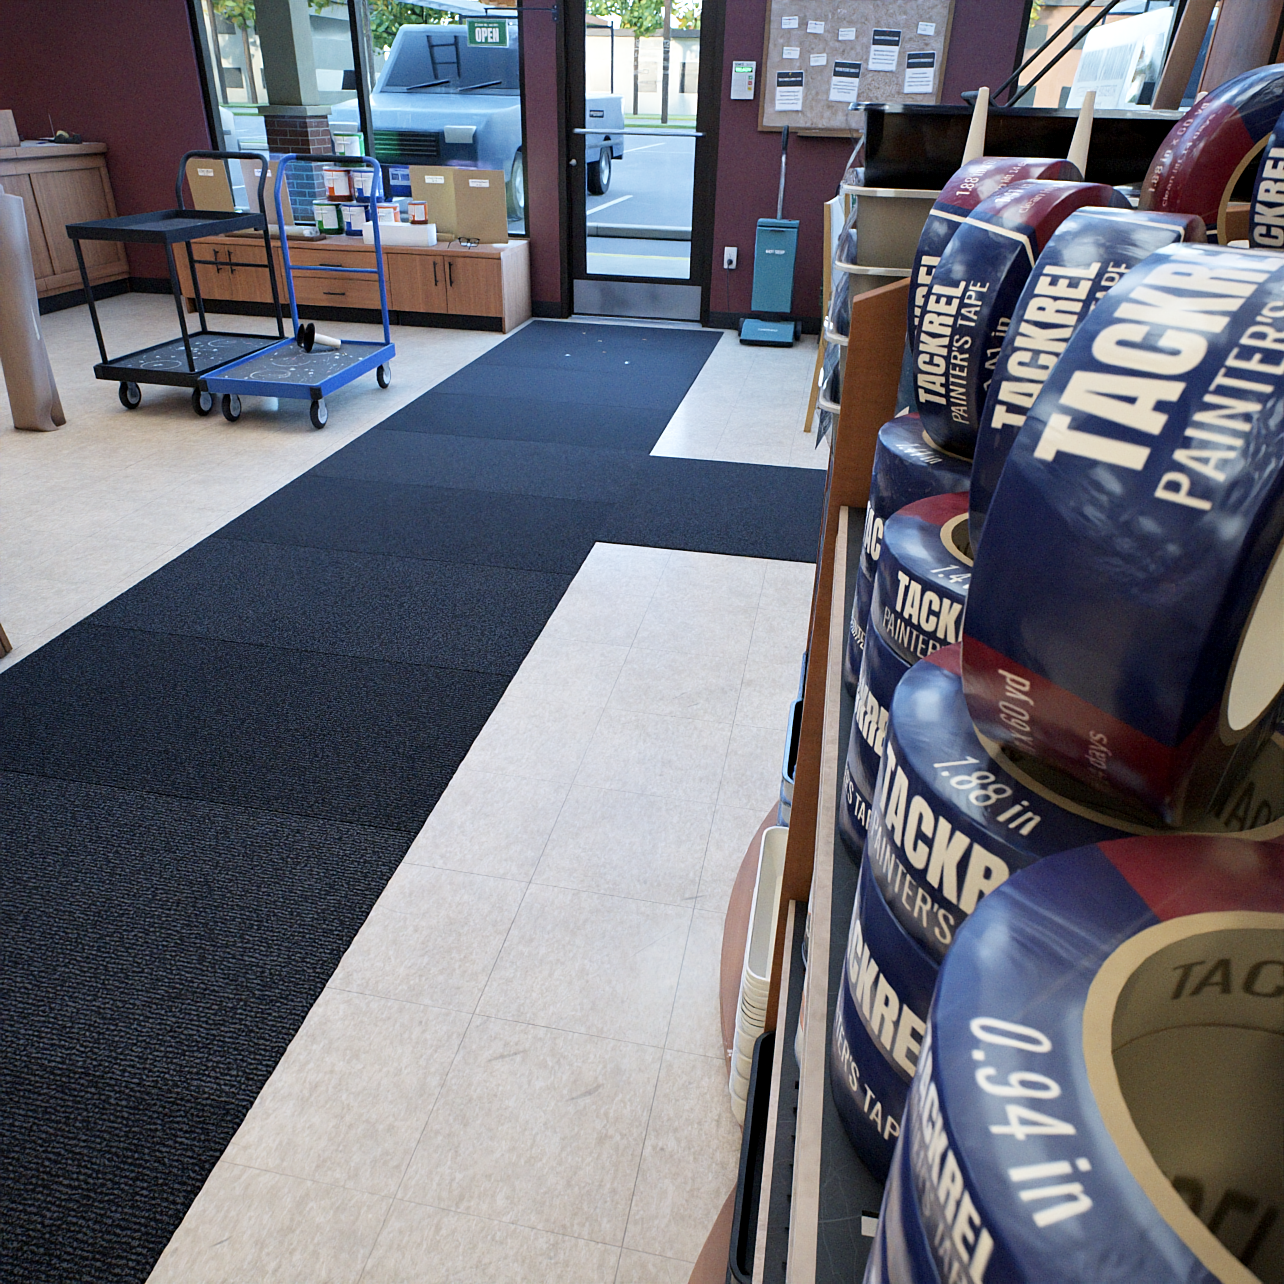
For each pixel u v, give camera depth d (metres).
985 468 0.316
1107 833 0.229
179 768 2.078
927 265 0.540
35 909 1.716
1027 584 0.201
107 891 1.758
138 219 4.328
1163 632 0.184
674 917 1.740
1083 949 0.165
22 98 6.336
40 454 3.823
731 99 5.559
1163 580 0.182
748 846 1.910
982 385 0.428
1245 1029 0.181
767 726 2.276
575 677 2.449
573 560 3.048
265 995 1.564
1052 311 0.298
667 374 5.108
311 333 4.504
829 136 5.480
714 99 5.578
